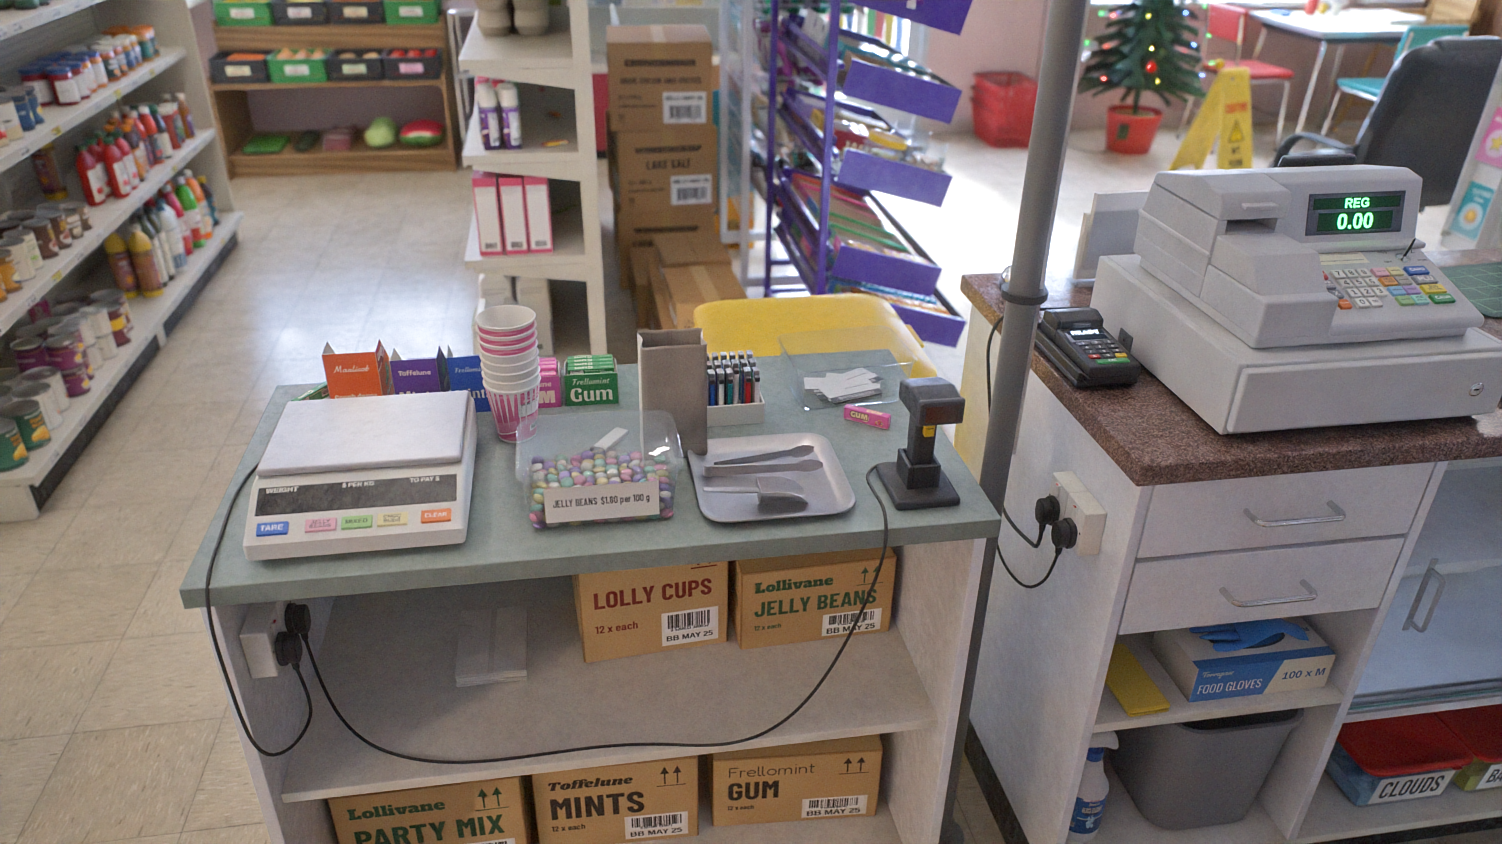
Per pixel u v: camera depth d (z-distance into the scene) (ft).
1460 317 4.699
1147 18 19.748
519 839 5.823
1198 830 6.180
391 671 5.525
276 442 4.464
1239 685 5.500
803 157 13.608
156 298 12.766
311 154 18.680
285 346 12.694
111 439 10.725
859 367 5.790
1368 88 19.380
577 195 11.979
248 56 18.258
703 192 13.969
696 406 4.788
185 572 8.839
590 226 10.164
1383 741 6.323
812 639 5.763
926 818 5.606
